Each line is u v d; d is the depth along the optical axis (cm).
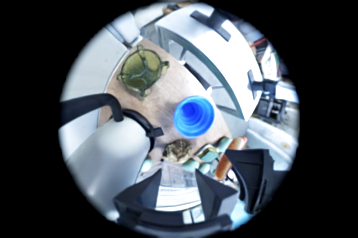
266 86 10.7
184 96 16.0
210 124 11.5
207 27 7.6
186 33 9.5
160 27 7.6
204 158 23.4
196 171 8.4
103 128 7.0
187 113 17.8
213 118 10.9
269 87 9.4
